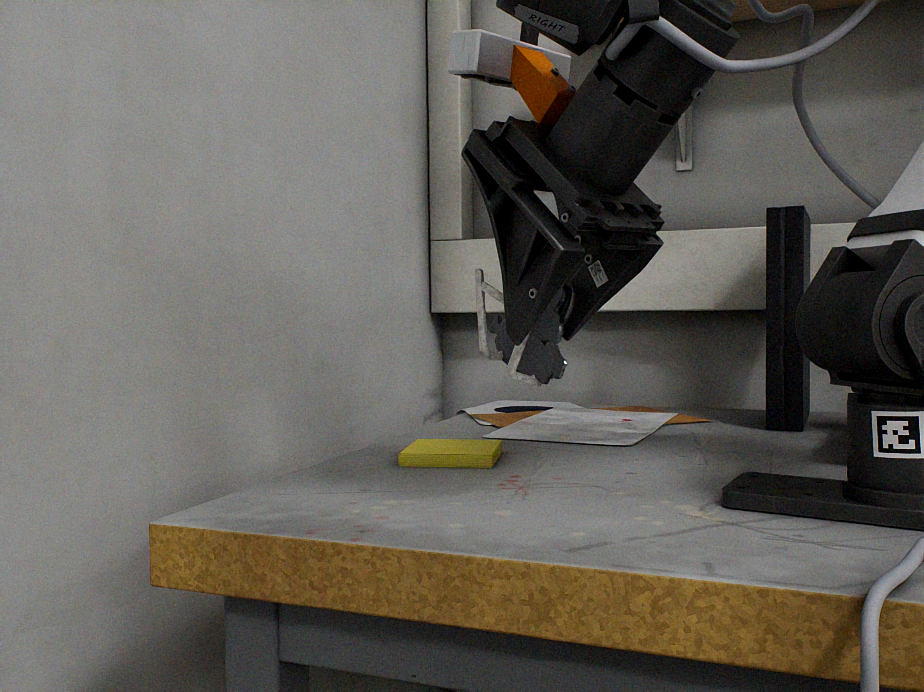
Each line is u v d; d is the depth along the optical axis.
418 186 1.129
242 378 0.762
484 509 0.526
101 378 0.604
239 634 0.522
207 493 0.716
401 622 0.484
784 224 0.828
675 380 1.095
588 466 0.663
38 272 0.554
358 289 0.970
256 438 0.782
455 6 1.131
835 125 1.016
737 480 0.553
